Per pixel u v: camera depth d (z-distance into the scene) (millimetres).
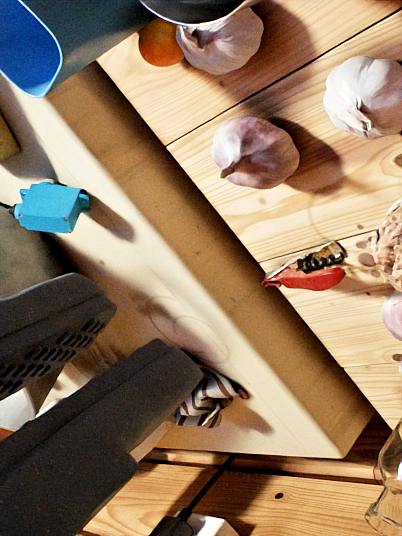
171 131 504
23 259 579
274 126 426
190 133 494
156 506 837
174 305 570
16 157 560
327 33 377
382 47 364
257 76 425
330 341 561
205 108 469
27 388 553
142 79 485
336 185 446
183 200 540
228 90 446
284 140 421
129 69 486
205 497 790
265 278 524
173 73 464
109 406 91
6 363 91
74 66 394
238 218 525
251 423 631
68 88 501
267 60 412
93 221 556
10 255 572
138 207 514
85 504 74
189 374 113
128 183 513
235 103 450
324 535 616
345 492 652
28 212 512
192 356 611
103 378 97
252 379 577
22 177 575
